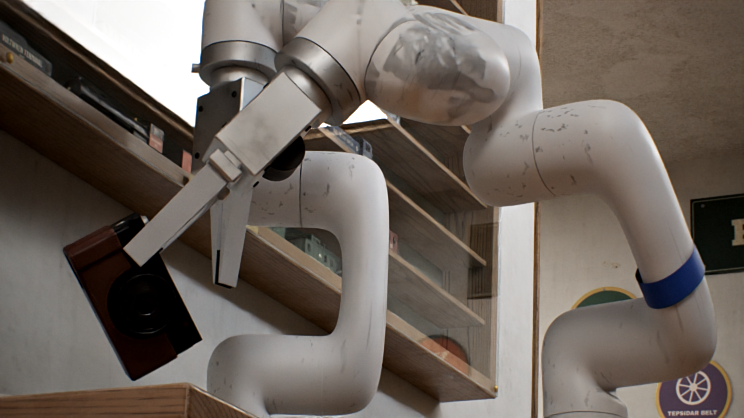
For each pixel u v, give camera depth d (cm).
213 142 146.3
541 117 166.6
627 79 514.3
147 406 98.2
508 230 322.1
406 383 275.7
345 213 193.0
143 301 143.0
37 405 101.3
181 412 97.2
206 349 223.2
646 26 482.7
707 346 169.5
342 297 191.4
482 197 170.3
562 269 574.0
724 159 562.7
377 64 147.9
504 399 311.7
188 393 97.5
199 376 220.9
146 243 143.1
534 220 334.9
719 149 558.7
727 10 471.7
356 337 187.7
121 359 144.2
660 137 552.0
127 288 142.5
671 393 545.2
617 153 162.2
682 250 166.5
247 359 187.5
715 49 493.6
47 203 195.9
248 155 145.3
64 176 199.4
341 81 148.5
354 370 186.8
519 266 325.2
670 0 468.1
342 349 187.4
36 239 193.4
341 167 194.1
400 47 147.4
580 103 165.6
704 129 544.8
